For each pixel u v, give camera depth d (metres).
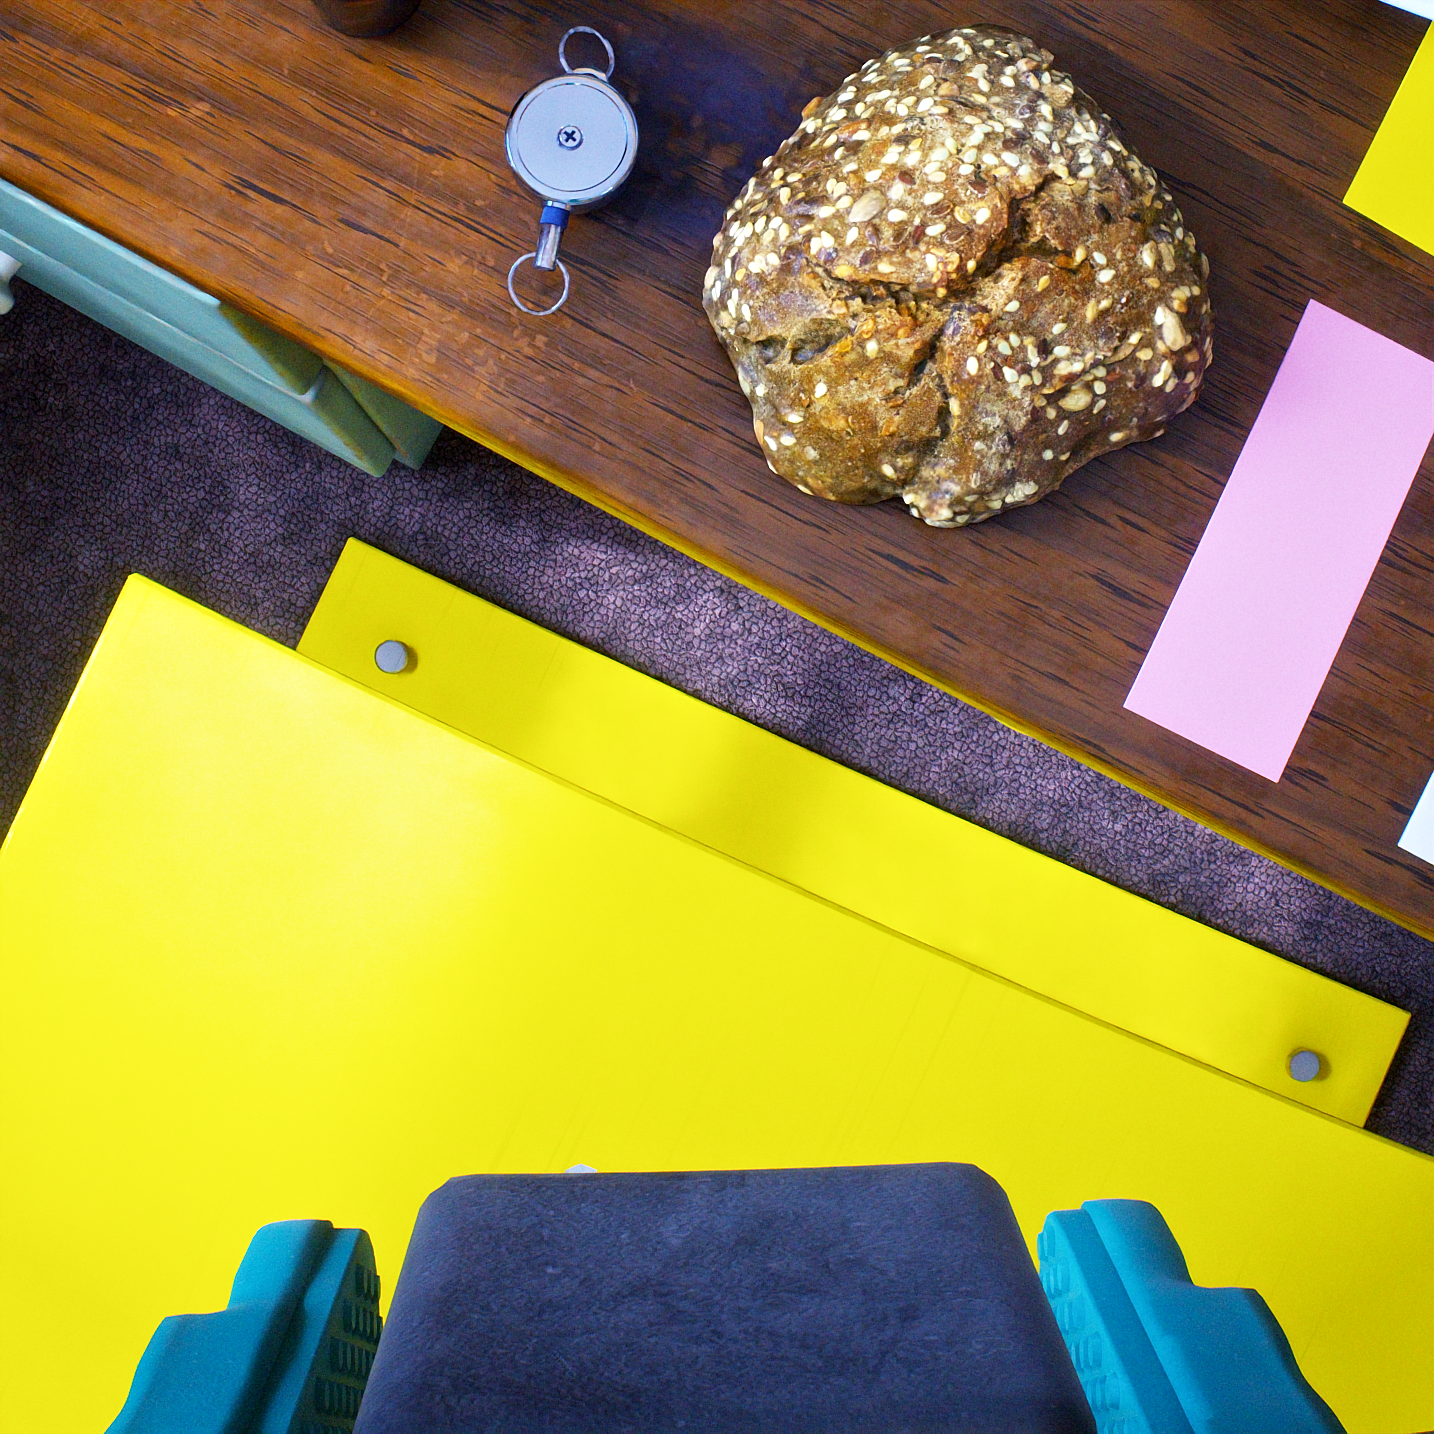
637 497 0.568
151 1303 0.590
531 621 1.312
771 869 1.276
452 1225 0.115
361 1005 0.609
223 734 0.622
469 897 0.616
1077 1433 0.091
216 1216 0.596
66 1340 0.587
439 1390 0.094
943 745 1.305
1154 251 0.554
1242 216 0.586
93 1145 0.598
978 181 0.543
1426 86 0.593
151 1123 0.600
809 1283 0.106
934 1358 0.097
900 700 1.309
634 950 0.614
